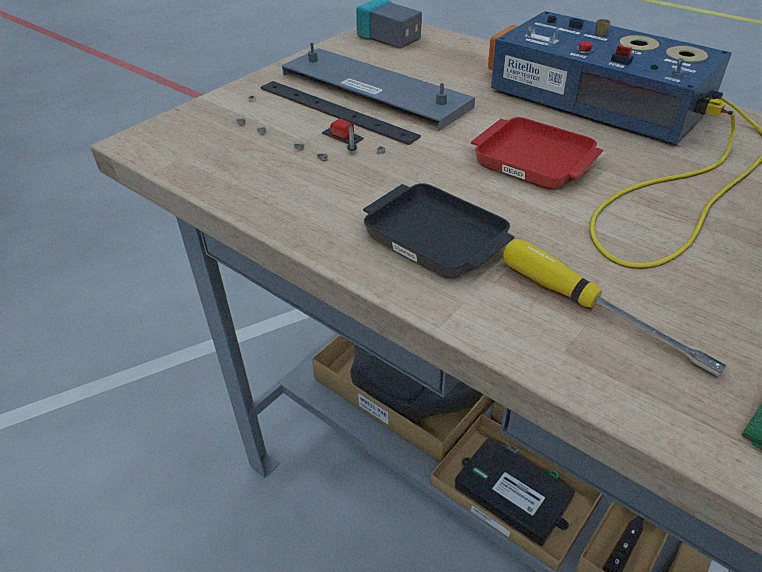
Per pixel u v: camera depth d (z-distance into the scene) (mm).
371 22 1129
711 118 902
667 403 532
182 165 838
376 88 961
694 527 611
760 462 489
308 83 1020
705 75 819
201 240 991
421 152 850
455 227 716
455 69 1048
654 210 739
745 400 533
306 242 708
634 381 551
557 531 1132
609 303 601
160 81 3091
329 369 1340
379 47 1126
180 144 880
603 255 680
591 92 955
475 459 1210
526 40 921
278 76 1043
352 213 748
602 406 531
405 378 1269
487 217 709
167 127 919
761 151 832
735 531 481
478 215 717
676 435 509
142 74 3158
